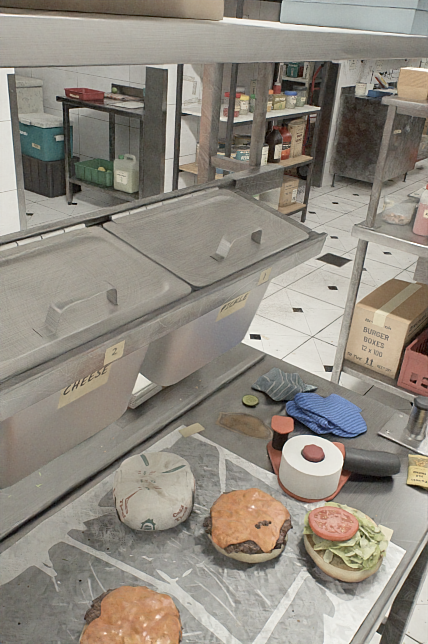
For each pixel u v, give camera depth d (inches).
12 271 23.87
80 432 26.50
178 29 15.96
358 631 28.35
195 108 156.10
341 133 227.86
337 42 23.02
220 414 42.83
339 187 238.68
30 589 29.02
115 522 33.16
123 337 22.26
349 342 97.32
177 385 45.71
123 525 33.01
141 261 26.56
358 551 29.93
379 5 30.53
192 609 28.63
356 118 222.25
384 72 233.28
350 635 27.89
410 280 156.49
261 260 29.73
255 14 166.06
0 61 12.21
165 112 150.36
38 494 34.65
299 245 31.87
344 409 43.22
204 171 44.10
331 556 30.16
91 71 197.31
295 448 36.62
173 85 149.45
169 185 161.53
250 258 29.30
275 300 139.32
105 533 32.43
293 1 33.09
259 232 30.83
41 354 20.03
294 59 21.01
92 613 26.61
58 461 37.24
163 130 152.04
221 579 30.35
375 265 164.35
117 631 25.54
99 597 27.37
